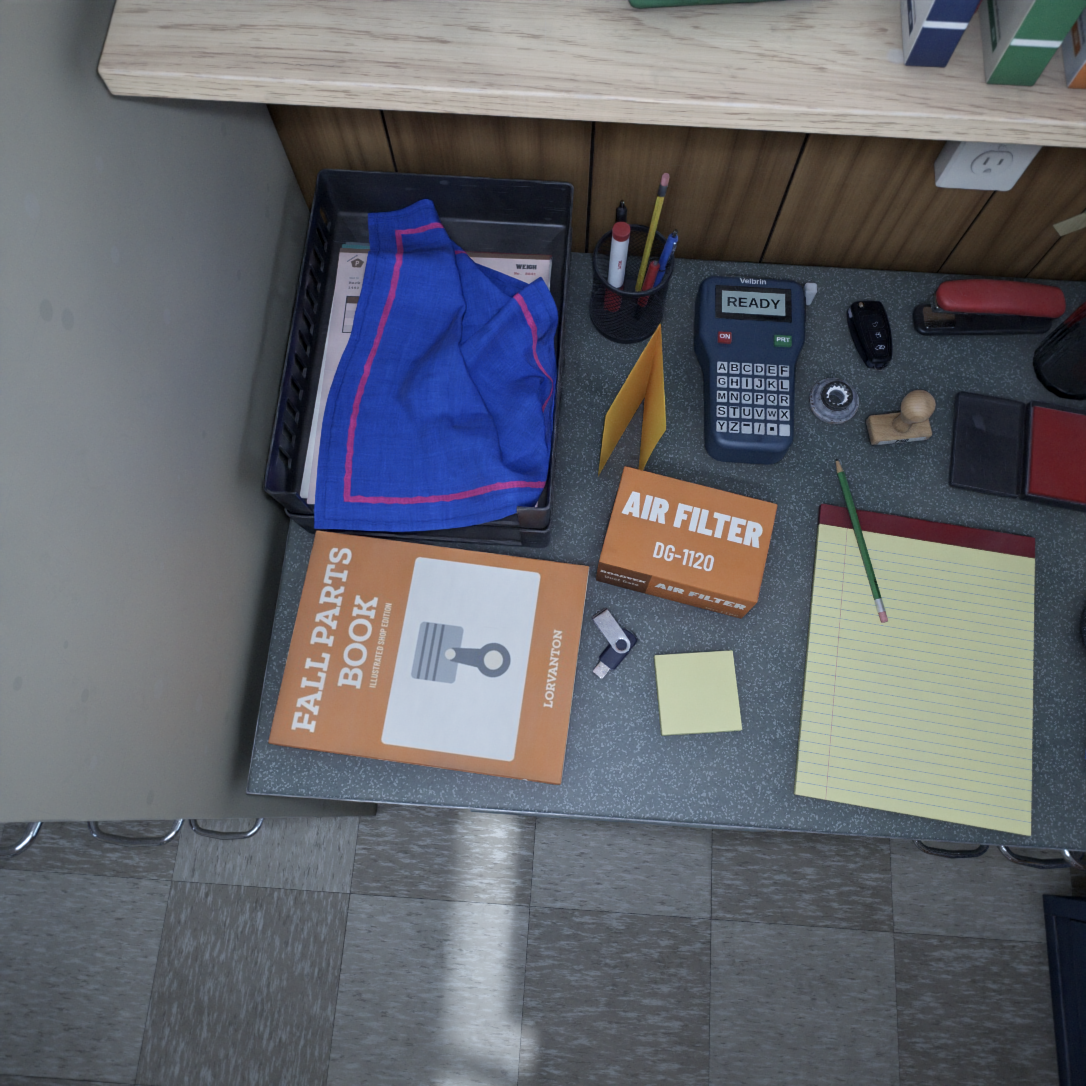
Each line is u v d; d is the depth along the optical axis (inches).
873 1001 56.79
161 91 20.08
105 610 23.19
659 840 59.67
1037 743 33.06
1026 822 31.93
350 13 20.09
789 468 36.29
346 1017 56.50
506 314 32.84
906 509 35.77
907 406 34.15
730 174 34.57
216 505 29.96
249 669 34.09
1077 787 32.59
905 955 57.59
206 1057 55.84
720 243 38.72
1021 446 36.26
